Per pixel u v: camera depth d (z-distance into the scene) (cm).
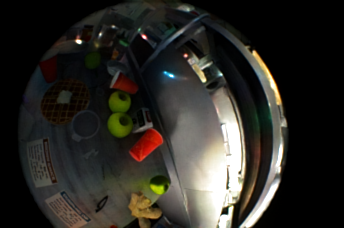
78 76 15.9
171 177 36.6
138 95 34.9
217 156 19.9
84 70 17.5
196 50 32.7
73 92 14.0
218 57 24.1
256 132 17.0
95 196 13.8
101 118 21.3
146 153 23.6
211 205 22.0
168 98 28.2
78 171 13.2
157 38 191.1
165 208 53.2
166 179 24.5
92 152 16.5
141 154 22.5
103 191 15.9
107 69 23.7
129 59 38.8
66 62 9.9
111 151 21.4
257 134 16.2
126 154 24.5
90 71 19.4
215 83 116.9
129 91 28.4
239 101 29.3
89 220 8.8
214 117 18.6
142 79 34.0
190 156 27.7
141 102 35.1
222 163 18.8
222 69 29.4
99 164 17.9
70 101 13.4
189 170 29.1
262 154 13.0
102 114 21.8
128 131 20.1
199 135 23.5
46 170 6.4
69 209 6.8
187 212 33.8
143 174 26.7
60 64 8.9
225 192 17.9
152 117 35.7
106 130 21.8
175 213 44.4
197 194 27.6
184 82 21.8
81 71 16.6
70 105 13.7
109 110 23.7
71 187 10.3
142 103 35.4
